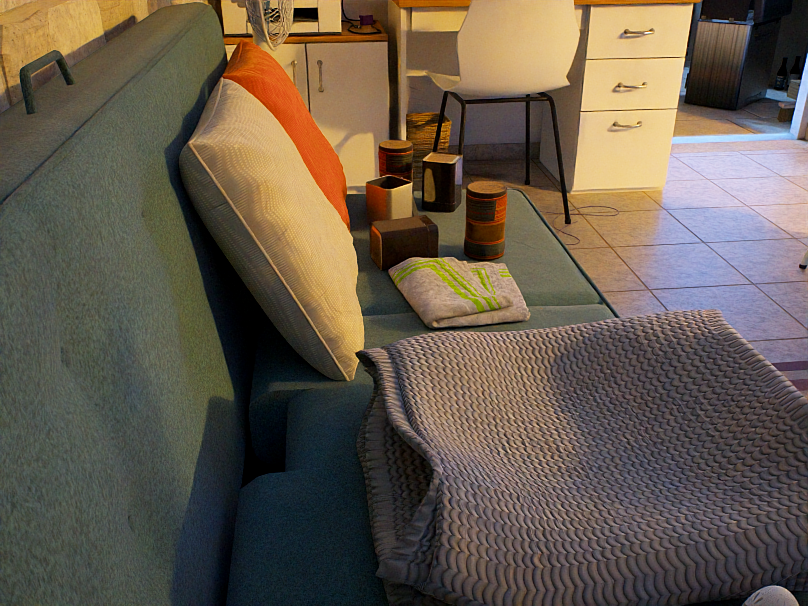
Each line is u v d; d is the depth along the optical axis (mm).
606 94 2945
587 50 2861
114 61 966
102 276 646
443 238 1589
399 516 783
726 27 4268
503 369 953
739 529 696
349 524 846
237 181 961
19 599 425
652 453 840
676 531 705
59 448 510
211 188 960
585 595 666
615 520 730
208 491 875
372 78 2887
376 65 2867
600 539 705
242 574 798
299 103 1480
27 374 479
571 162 3101
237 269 1043
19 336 477
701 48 4394
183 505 769
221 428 1003
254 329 1394
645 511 743
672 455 835
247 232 996
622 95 2954
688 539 694
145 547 678
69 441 528
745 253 2591
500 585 665
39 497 469
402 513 787
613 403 913
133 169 795
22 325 484
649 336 958
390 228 1422
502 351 982
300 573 786
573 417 901
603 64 2892
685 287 2361
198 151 932
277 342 1210
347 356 1095
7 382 452
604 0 2758
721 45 4318
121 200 729
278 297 1046
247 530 852
